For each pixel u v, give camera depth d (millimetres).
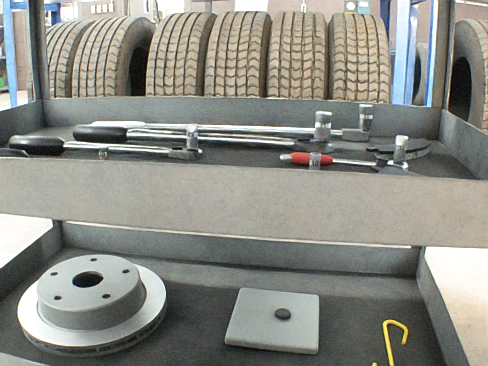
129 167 424
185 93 1609
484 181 370
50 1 2051
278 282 930
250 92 1561
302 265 984
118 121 932
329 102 844
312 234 418
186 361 687
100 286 775
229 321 797
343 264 966
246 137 744
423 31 5134
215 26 1625
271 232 424
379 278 935
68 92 1708
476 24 1507
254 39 1565
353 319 795
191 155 673
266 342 707
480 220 383
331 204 403
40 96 940
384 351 701
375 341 728
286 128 823
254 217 421
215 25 1630
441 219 390
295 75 1521
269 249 983
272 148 748
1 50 6169
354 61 1489
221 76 1564
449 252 1304
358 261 957
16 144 707
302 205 409
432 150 753
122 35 1676
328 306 840
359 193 395
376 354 695
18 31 6014
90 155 711
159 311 780
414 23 1878
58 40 1724
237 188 413
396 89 1581
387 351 696
